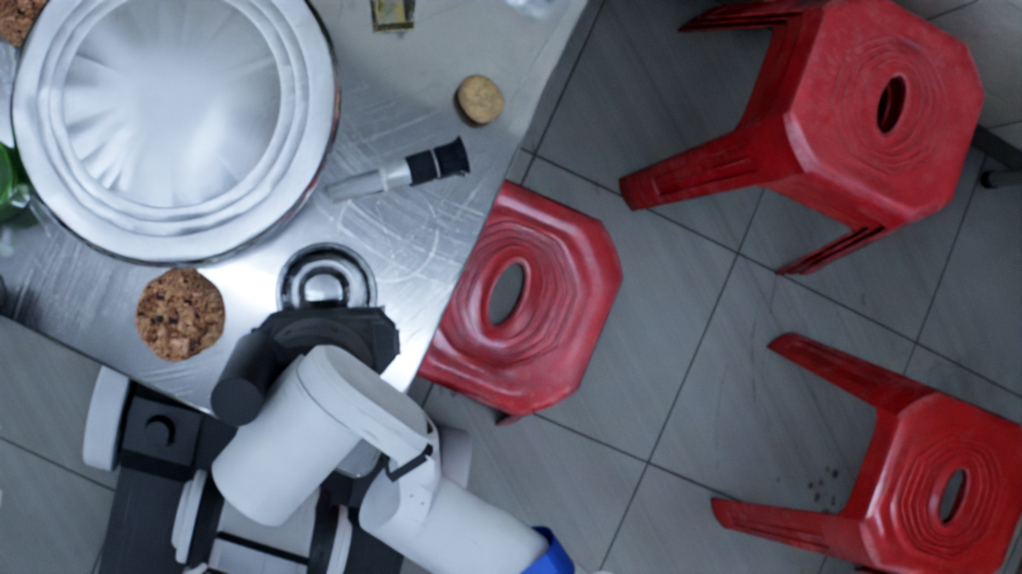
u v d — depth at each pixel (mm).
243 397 734
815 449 2054
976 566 1628
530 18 1178
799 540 1780
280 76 1000
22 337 1788
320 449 749
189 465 1640
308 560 1203
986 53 1696
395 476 767
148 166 980
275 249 1133
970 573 1625
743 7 1767
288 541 1225
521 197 1485
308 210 1139
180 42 982
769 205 2028
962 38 1688
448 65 1163
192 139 987
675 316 1997
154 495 1671
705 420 2012
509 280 1941
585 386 1969
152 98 979
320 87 1007
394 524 783
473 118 1143
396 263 1157
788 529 1793
